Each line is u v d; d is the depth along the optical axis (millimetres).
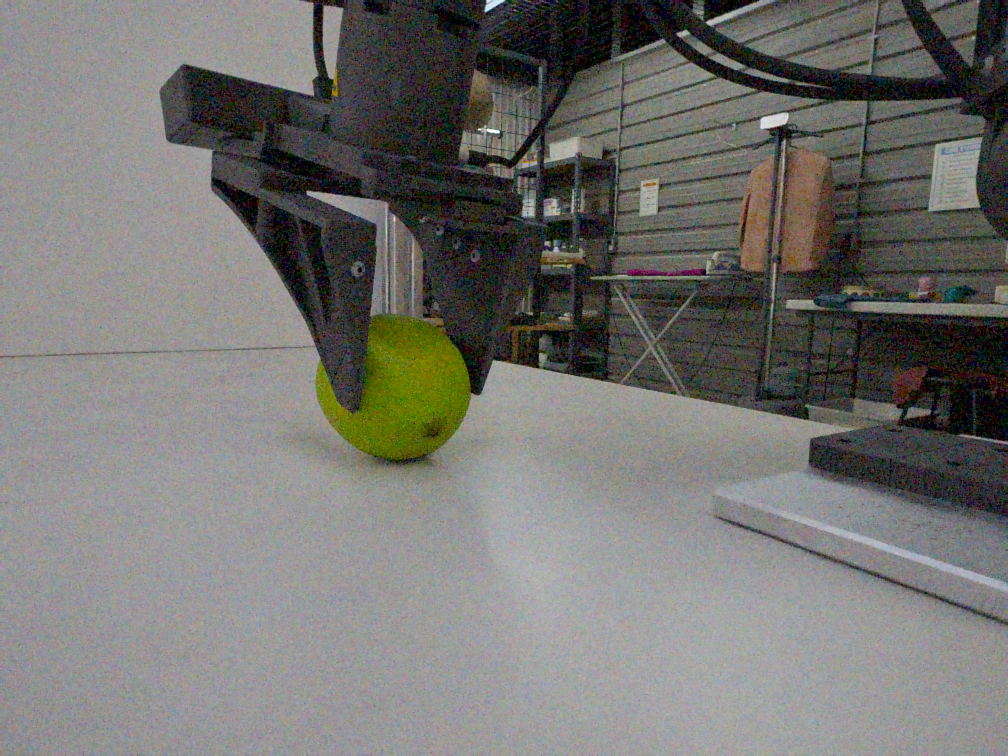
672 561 201
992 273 3110
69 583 180
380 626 159
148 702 130
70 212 680
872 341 3544
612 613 168
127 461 298
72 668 141
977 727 129
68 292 687
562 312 5674
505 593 177
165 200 724
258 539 211
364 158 253
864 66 3526
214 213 752
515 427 384
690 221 4477
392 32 258
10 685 136
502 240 309
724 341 4306
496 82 5491
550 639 155
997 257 3073
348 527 223
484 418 409
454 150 290
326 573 187
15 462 294
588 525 229
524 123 5711
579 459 316
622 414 431
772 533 220
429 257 343
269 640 152
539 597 175
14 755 116
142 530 217
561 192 5559
